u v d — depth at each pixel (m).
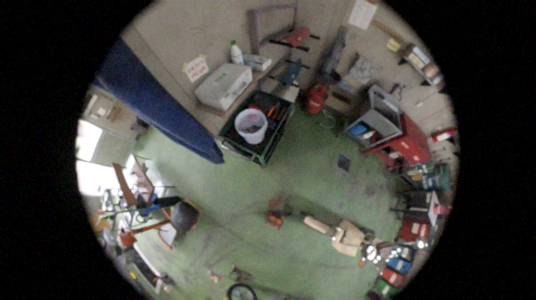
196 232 1.241
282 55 1.075
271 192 1.428
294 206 1.366
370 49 0.619
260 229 1.281
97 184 1.218
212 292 0.904
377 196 1.332
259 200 1.399
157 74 0.242
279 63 1.050
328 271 1.027
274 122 0.849
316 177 1.473
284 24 0.691
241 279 1.028
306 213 1.240
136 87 0.137
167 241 1.053
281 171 1.508
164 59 0.232
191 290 0.870
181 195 1.402
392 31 0.316
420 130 0.737
